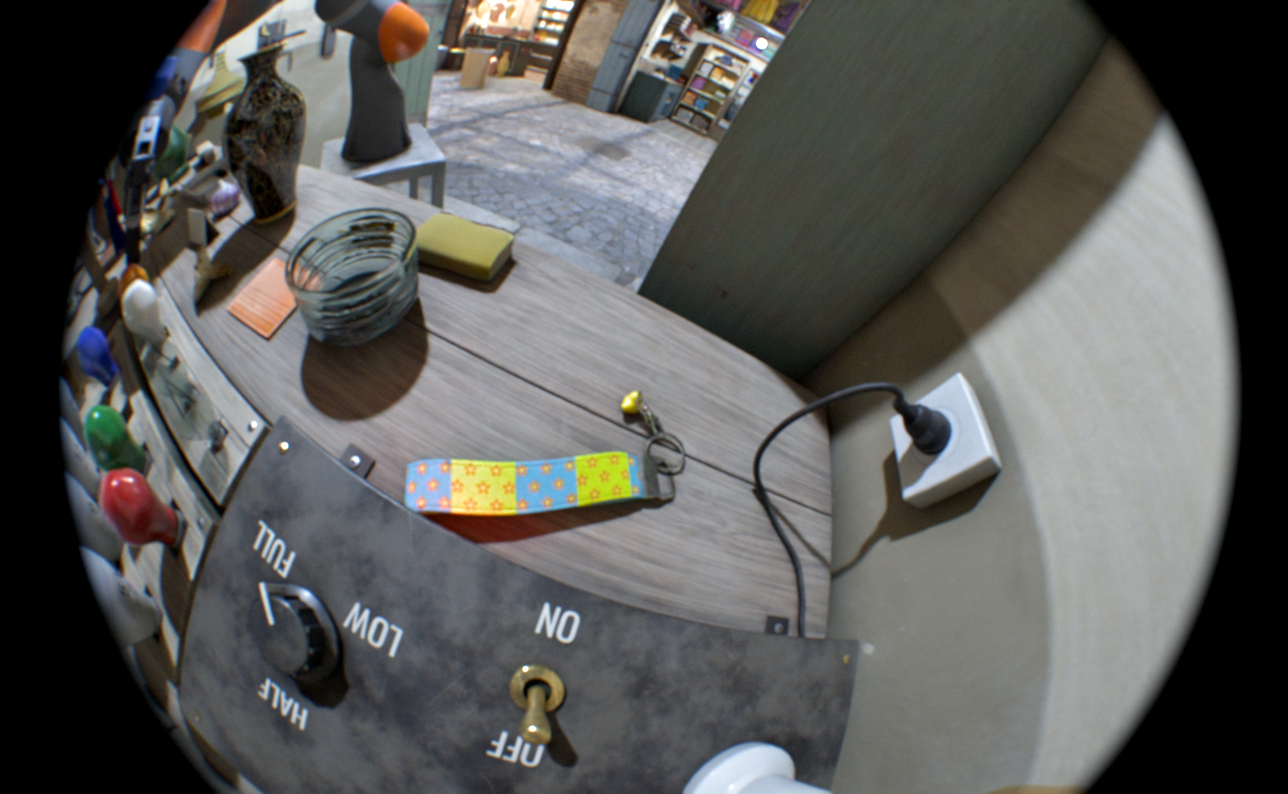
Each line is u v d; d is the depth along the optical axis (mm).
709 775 84
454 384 227
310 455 100
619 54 3139
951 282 261
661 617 132
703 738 102
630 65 3371
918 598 177
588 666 109
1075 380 106
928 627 153
